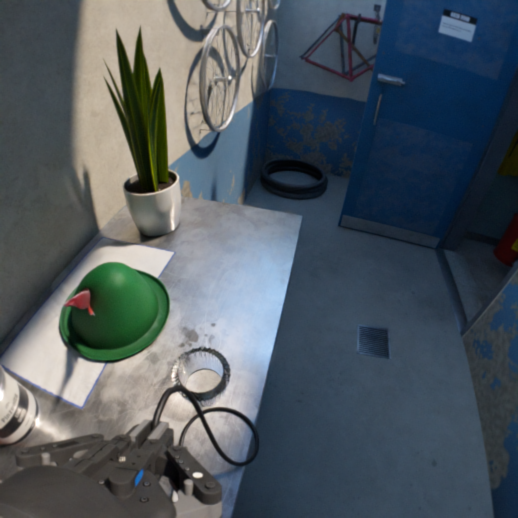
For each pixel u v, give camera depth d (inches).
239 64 54.26
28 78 16.19
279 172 118.70
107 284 17.49
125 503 4.04
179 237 29.43
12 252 18.94
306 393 51.82
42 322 20.24
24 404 13.71
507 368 43.55
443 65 53.84
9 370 16.74
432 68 55.14
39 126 18.74
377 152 73.03
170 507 4.21
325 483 39.83
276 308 23.58
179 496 4.84
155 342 20.33
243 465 13.46
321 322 64.36
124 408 16.43
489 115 57.31
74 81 20.72
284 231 31.29
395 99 62.70
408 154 70.80
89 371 17.90
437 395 51.49
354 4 75.61
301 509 36.74
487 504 35.03
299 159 119.59
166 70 34.55
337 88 96.72
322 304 68.24
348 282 74.16
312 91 99.55
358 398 51.29
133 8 24.11
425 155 69.50
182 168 47.72
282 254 28.51
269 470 41.19
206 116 46.53
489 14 42.96
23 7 13.31
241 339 21.20
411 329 63.88
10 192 17.69
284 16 83.00
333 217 96.16
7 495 2.42
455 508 35.36
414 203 79.45
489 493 36.38
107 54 23.37
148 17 26.99
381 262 80.94
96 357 18.57
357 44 84.49
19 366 17.14
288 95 102.46
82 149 24.44
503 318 48.23
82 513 2.73
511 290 47.33
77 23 18.43
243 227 31.33
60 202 23.33
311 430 46.57
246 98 74.48
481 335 54.52
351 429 46.79
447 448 43.36
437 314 67.57
